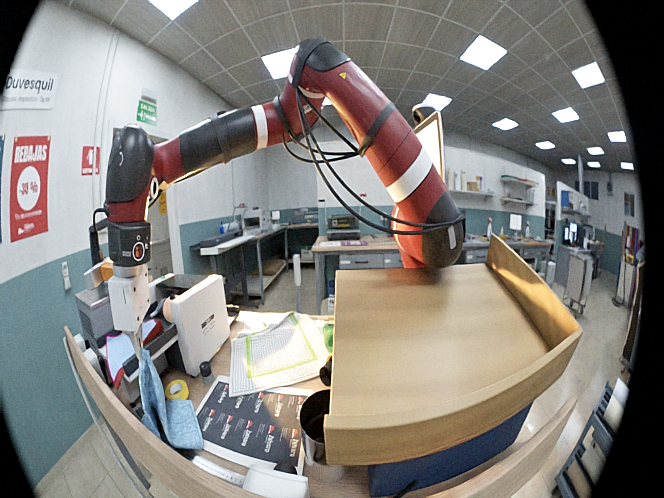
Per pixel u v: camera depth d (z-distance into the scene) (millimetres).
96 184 917
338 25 1689
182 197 2204
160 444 167
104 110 846
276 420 381
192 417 346
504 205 2221
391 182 335
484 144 4227
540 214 2007
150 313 536
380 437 138
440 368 231
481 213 2345
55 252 504
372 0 1275
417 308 339
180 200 2167
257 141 422
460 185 2357
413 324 310
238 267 3804
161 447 164
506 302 282
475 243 1787
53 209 464
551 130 1662
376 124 297
